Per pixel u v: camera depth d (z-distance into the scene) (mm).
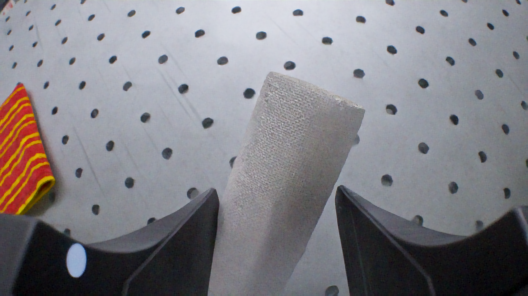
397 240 76
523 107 310
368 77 330
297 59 344
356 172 308
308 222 133
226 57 355
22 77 394
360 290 107
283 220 128
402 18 345
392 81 326
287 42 350
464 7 341
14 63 408
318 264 291
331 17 353
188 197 324
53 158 351
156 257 75
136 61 368
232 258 137
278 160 123
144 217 320
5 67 408
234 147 327
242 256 134
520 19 330
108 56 376
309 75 338
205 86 348
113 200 328
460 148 301
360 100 325
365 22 347
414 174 301
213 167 325
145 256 71
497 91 310
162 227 93
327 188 130
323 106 115
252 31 359
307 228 135
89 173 339
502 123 301
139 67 365
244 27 362
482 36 329
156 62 364
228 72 349
